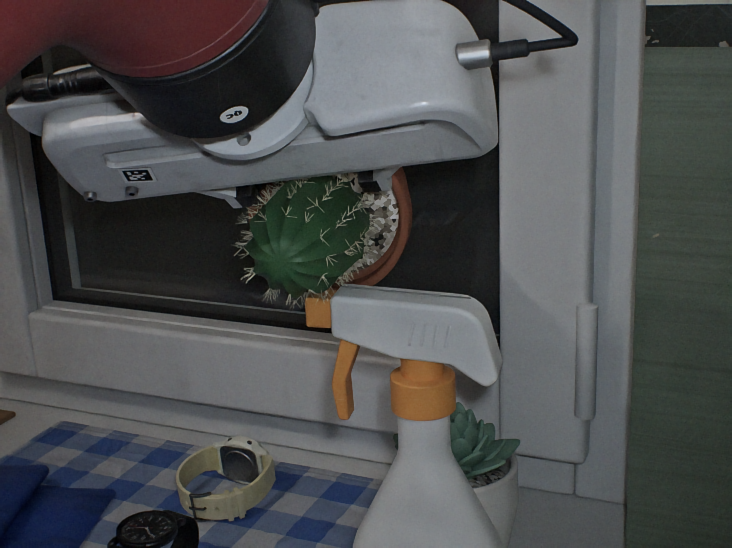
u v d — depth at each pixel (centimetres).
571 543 69.8
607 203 68.0
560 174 66.5
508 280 70.1
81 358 88.3
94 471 82.2
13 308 89.8
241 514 73.9
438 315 50.0
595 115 65.3
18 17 26.8
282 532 72.5
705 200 57.3
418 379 51.4
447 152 46.2
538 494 76.1
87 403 92.6
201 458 78.8
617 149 66.7
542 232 68.1
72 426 90.5
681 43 55.4
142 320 86.9
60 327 88.2
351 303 50.9
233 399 82.8
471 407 74.2
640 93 65.1
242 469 78.2
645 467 63.4
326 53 42.0
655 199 58.4
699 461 61.9
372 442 81.2
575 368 69.5
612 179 67.4
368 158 46.5
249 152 42.4
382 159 46.7
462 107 41.1
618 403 71.8
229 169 47.1
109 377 87.6
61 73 42.8
